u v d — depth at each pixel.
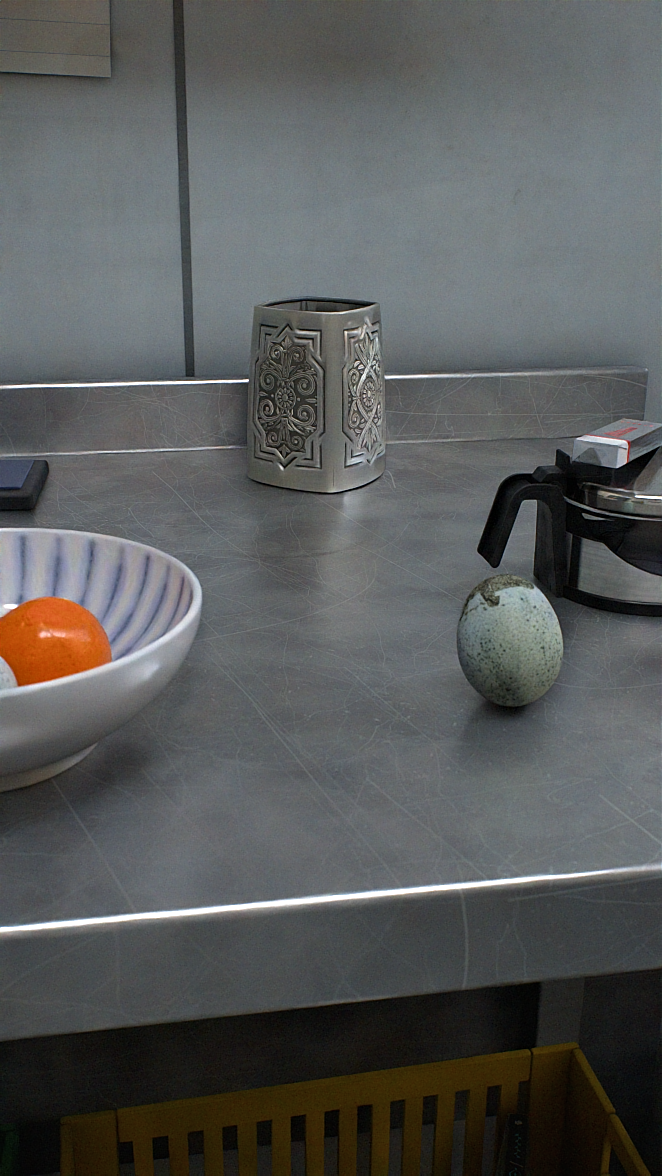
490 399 0.869
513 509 0.569
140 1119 0.880
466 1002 1.088
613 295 0.883
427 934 0.364
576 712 0.469
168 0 0.765
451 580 0.606
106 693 0.377
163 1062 1.054
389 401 0.857
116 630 0.482
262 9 0.777
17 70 0.762
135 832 0.387
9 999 0.347
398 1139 1.072
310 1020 1.066
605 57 0.823
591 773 0.425
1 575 0.502
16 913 0.346
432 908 0.361
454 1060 0.929
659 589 0.559
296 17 0.782
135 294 0.825
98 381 0.821
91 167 0.792
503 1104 0.950
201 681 0.493
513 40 0.809
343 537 0.668
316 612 0.564
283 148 0.808
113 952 0.347
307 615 0.561
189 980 0.355
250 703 0.474
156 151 0.795
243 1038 1.060
